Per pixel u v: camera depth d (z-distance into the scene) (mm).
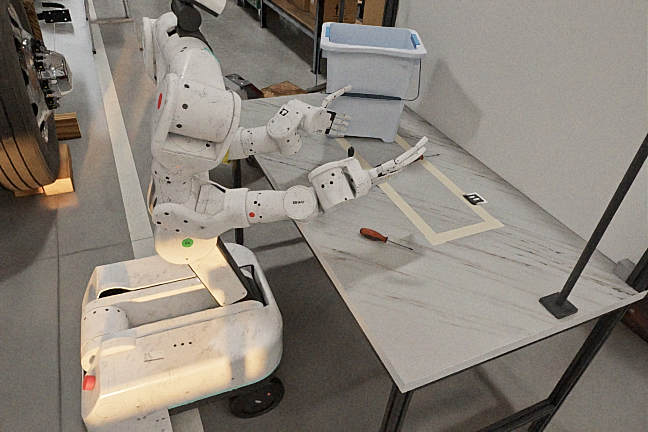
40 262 2054
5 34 1740
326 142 1612
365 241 1194
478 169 1540
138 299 1448
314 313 1937
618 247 1183
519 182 1443
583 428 1611
